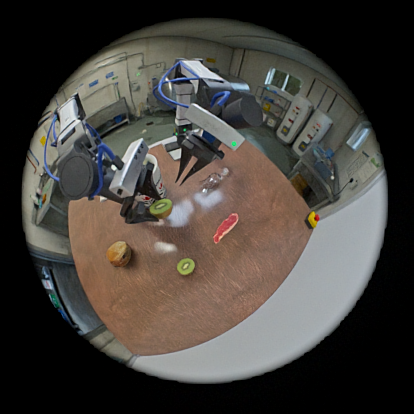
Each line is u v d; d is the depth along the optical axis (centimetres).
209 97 16.6
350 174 46.7
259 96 228.7
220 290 31.1
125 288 26.3
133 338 13.6
